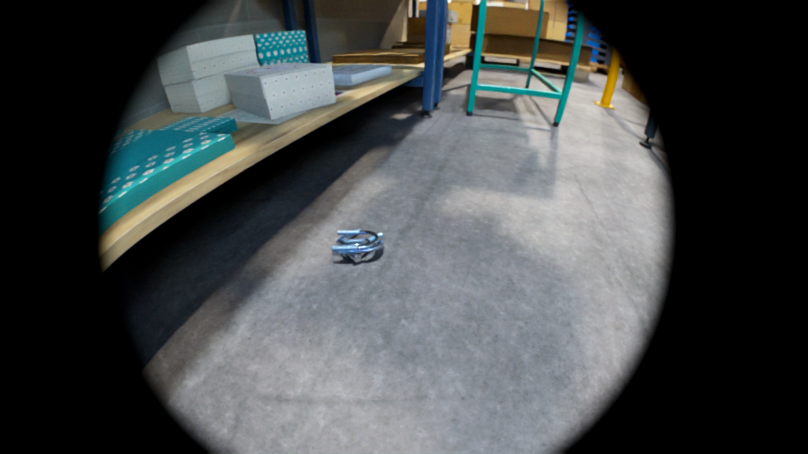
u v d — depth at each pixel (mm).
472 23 2192
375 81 765
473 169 674
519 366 283
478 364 289
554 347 298
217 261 428
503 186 603
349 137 882
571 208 529
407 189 601
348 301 363
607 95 1302
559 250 431
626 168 690
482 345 307
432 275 397
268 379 278
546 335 311
